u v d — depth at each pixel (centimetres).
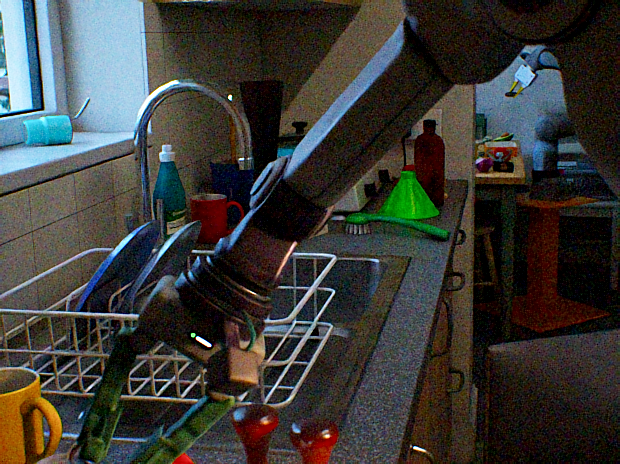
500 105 508.6
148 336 61.3
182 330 60.2
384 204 214.3
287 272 175.6
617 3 40.4
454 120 259.4
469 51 46.8
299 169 56.3
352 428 98.9
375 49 259.7
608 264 505.9
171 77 194.5
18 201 134.2
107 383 62.0
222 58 229.2
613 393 175.5
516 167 395.3
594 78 41.8
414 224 188.4
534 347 177.9
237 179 206.2
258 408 82.9
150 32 182.5
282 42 264.9
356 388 109.2
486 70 48.1
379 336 128.3
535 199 415.7
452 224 201.8
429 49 48.5
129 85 182.7
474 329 408.3
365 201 221.4
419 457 163.6
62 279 148.1
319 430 78.5
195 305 59.3
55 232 145.5
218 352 55.0
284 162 59.9
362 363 117.1
